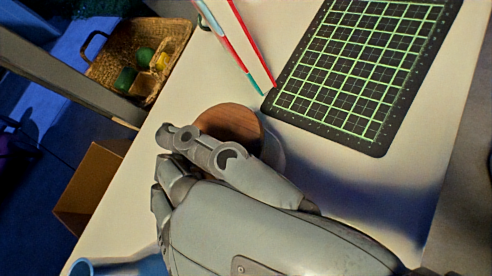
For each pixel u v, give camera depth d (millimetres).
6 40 298
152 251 251
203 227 108
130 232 387
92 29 2441
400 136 278
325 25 375
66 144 1873
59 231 1543
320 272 85
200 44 488
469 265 735
